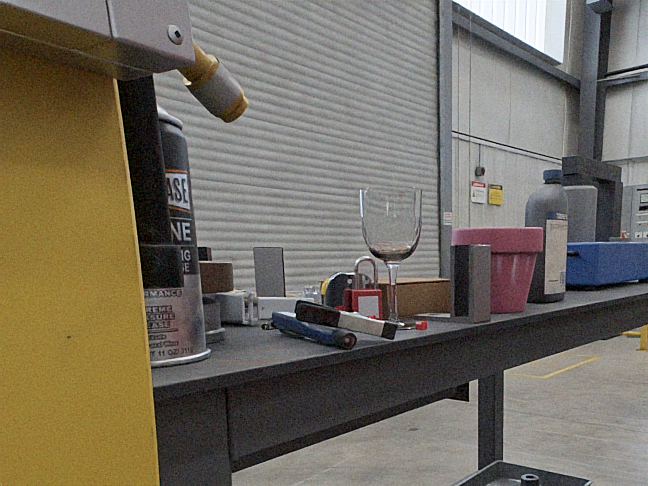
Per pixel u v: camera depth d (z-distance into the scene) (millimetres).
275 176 5123
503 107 8331
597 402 4026
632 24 9724
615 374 4935
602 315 1247
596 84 9573
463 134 7495
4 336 275
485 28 7805
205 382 468
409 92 6452
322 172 5535
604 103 9916
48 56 272
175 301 511
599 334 1244
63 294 291
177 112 4426
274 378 572
